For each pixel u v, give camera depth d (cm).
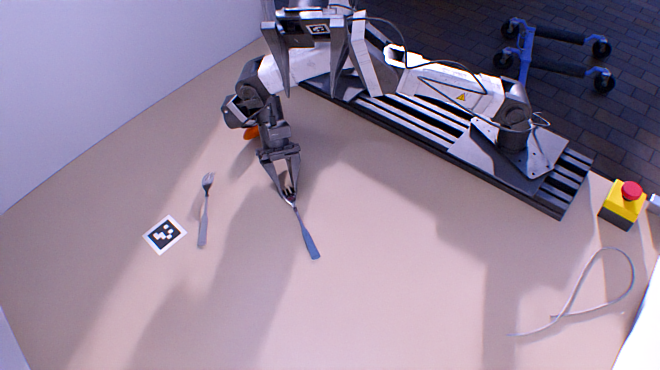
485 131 89.1
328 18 53.4
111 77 102.6
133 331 72.7
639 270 70.3
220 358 68.5
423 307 71.2
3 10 74.7
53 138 97.8
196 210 89.8
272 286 76.5
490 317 68.7
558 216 78.3
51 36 85.7
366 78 74.0
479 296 71.3
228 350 69.3
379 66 71.8
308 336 69.8
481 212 82.6
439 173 90.1
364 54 70.3
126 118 111.8
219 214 88.5
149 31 104.4
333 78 59.8
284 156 86.1
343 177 91.9
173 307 75.3
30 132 92.3
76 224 90.4
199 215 88.8
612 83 222.2
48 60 87.9
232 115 88.0
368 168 92.9
